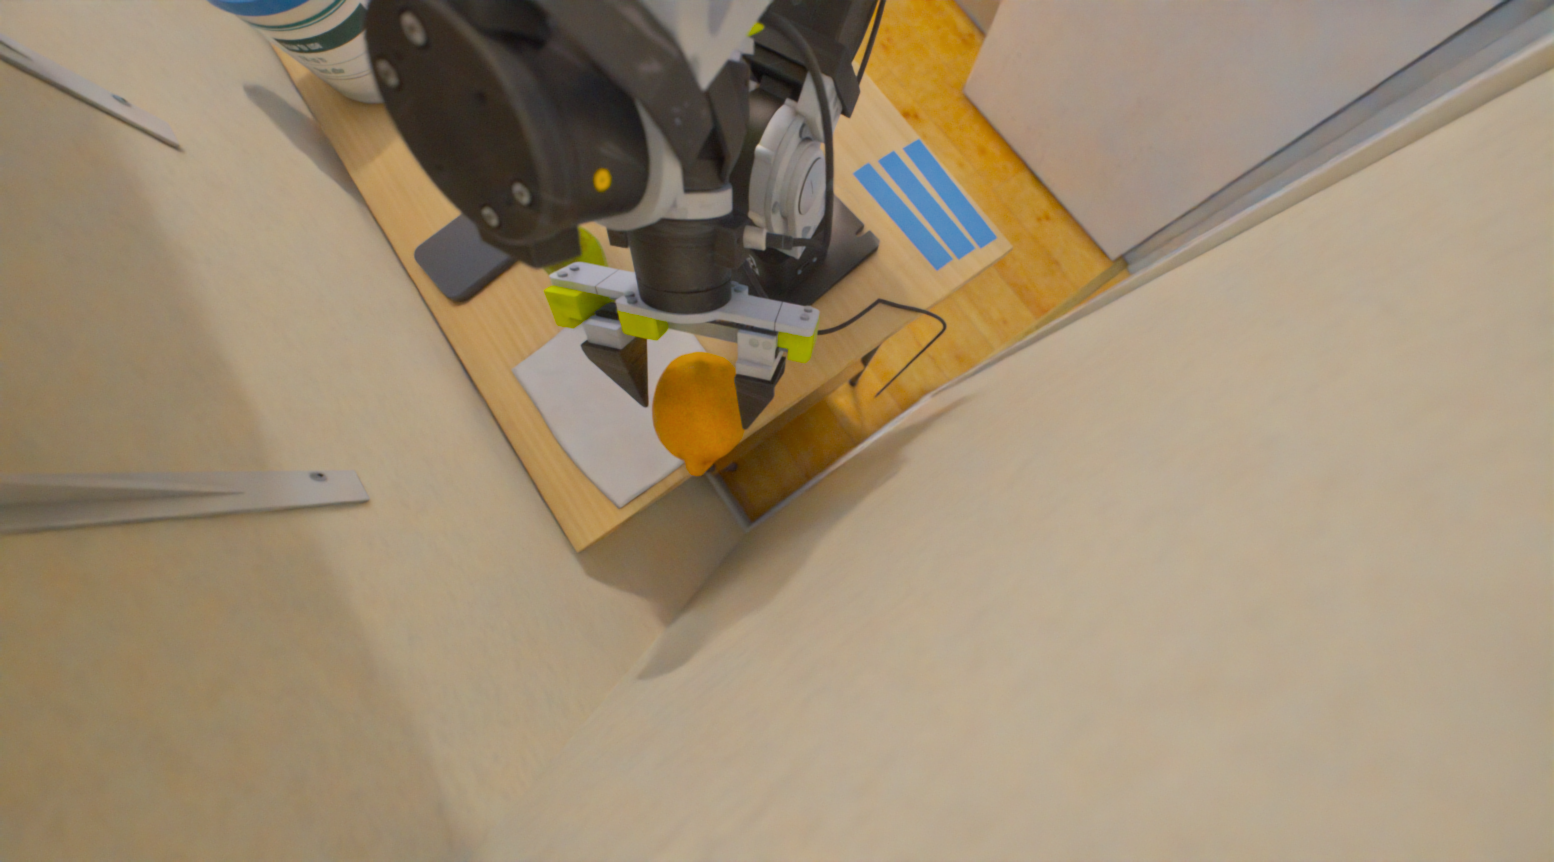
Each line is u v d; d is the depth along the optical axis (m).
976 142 1.306
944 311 1.210
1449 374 0.070
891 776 0.071
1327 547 0.057
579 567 0.364
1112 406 0.161
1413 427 0.066
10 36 0.220
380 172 0.398
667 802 0.111
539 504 0.370
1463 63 0.608
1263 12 0.718
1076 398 0.203
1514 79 0.191
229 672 0.150
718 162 0.165
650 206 0.141
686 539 0.635
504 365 0.369
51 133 0.208
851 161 0.408
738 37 0.123
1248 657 0.051
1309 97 0.731
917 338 1.195
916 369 1.180
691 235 0.173
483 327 0.374
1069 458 0.143
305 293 0.286
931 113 1.321
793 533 0.438
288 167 0.353
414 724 0.189
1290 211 0.269
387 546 0.228
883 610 0.130
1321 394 0.087
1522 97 0.174
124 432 0.165
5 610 0.120
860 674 0.106
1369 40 0.647
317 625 0.180
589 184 0.113
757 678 0.147
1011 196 1.276
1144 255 1.185
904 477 0.312
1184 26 0.811
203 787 0.131
